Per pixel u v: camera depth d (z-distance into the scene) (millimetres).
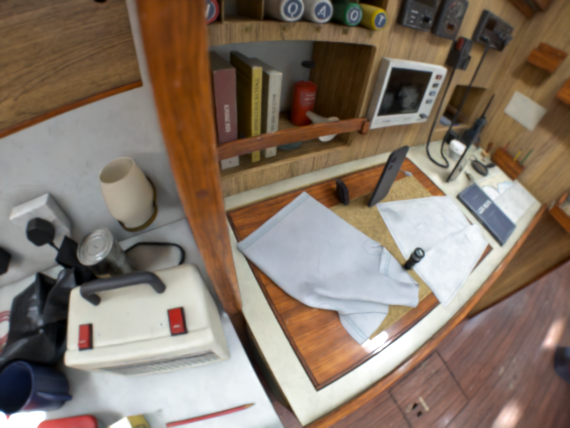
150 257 465
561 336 1087
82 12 184
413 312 430
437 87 564
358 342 391
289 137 512
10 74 181
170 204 484
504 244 555
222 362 359
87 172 332
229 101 436
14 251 331
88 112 268
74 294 235
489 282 455
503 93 716
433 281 469
